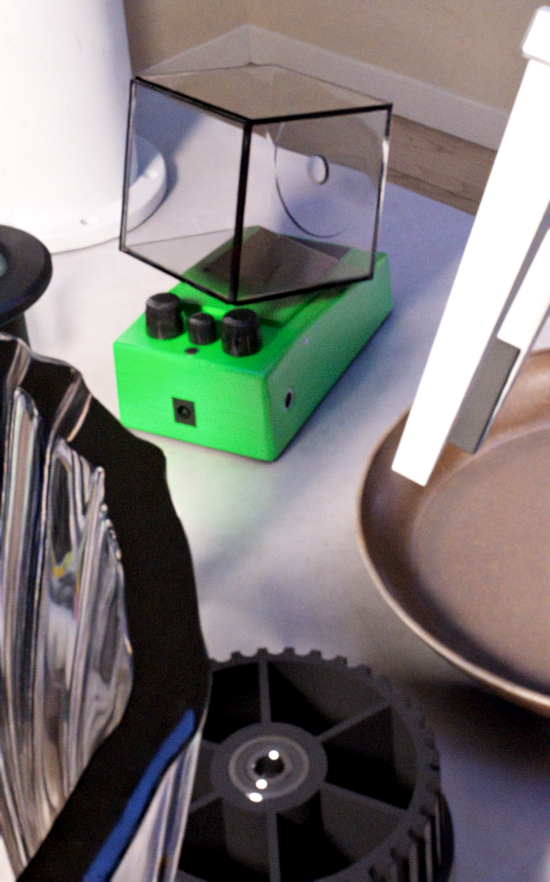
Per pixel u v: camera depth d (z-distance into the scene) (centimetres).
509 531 64.8
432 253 83.8
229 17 326.6
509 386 47.9
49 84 84.2
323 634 61.7
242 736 47.9
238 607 63.2
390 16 300.9
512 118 40.8
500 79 287.3
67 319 81.3
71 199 87.3
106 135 87.0
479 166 288.7
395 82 304.6
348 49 312.2
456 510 66.0
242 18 329.0
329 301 73.6
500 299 41.8
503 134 289.9
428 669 59.8
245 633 62.0
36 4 82.3
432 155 293.5
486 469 68.0
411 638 61.1
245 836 46.2
